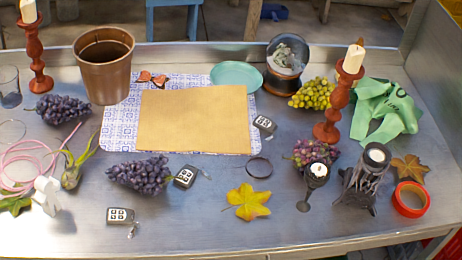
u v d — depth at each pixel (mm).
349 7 3463
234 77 1304
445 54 1219
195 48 1301
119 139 1103
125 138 1107
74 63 1266
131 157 1072
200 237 947
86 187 996
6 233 880
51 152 1011
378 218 1028
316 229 991
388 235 982
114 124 1134
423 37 1328
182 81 1274
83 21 2931
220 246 937
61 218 930
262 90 1289
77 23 2909
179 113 1179
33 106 1146
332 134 1176
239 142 1136
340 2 3484
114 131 1118
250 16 2642
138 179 941
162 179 966
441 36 1231
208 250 908
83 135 1099
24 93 1176
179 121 1161
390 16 3472
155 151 1091
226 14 3151
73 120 1129
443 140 1241
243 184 1052
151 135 1118
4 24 2844
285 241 962
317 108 1240
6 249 854
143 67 1301
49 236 895
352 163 1139
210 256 912
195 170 1053
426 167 1144
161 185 964
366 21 3348
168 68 1309
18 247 863
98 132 1112
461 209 1069
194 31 2686
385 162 937
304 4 3390
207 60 1340
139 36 2866
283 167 1105
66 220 929
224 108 1201
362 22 3328
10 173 989
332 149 1109
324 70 1389
